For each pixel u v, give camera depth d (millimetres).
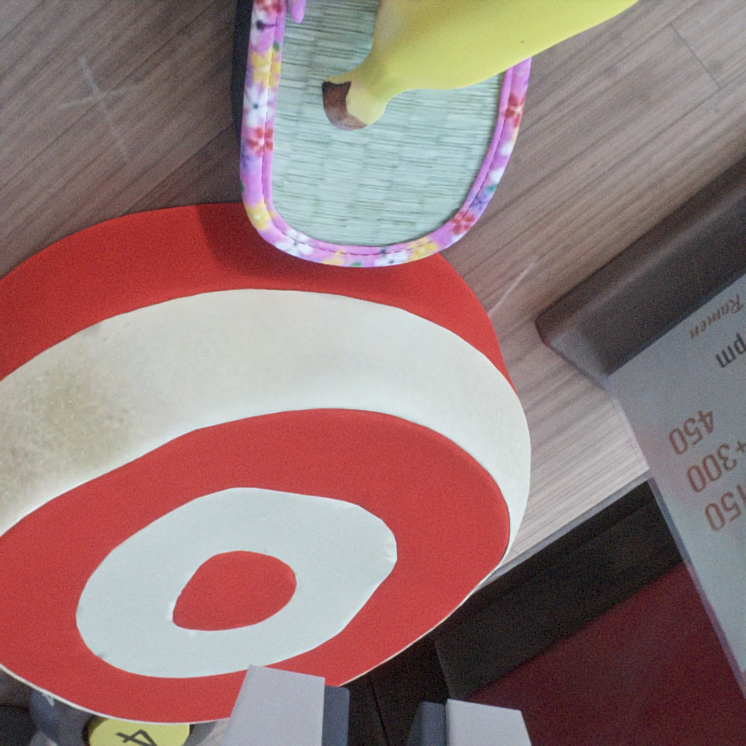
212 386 380
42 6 357
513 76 369
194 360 381
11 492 382
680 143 439
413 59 332
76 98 379
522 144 425
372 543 433
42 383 385
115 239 404
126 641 434
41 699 535
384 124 367
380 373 396
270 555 423
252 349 385
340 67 356
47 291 401
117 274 397
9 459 384
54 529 387
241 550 419
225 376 381
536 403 508
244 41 359
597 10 304
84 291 396
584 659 972
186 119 392
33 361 388
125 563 405
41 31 362
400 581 455
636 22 403
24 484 381
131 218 408
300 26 347
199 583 420
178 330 384
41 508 381
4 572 394
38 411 384
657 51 412
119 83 379
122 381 380
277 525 416
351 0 347
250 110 354
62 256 405
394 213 384
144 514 393
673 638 937
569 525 564
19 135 383
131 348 382
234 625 442
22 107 377
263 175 366
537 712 975
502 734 107
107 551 400
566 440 526
